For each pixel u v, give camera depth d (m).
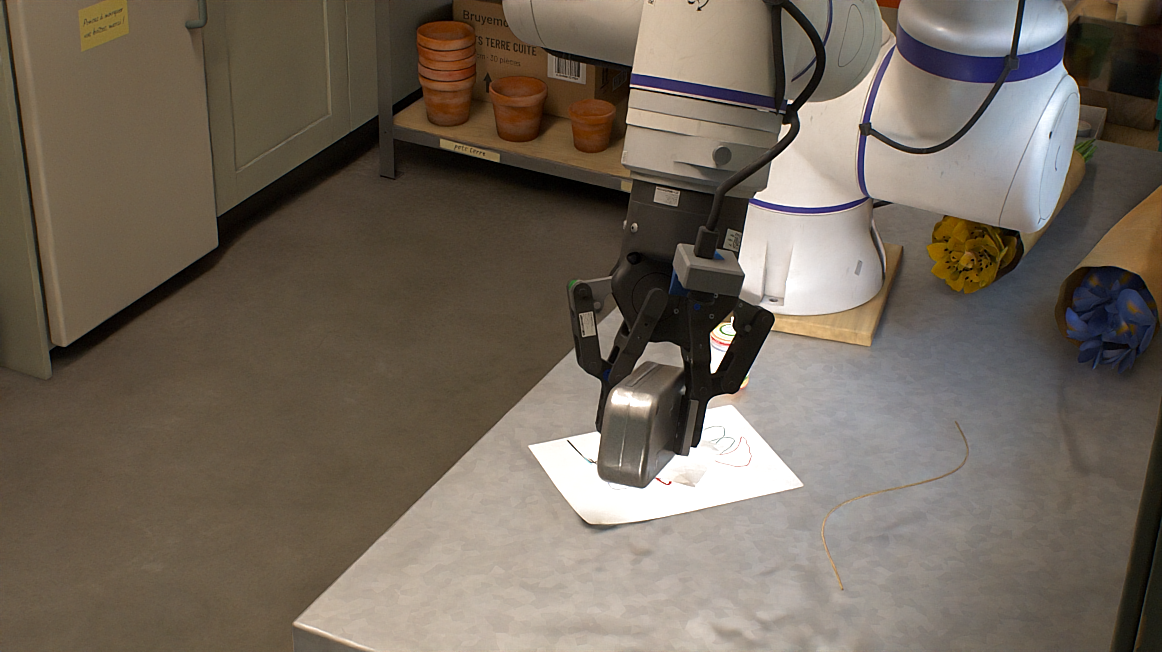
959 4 1.709
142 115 3.488
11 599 2.884
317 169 4.251
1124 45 2.907
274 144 3.958
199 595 2.903
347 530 3.061
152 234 3.604
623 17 1.288
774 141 1.173
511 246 3.964
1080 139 2.386
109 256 3.500
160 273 3.658
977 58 1.716
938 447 1.748
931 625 1.517
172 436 3.294
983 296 2.011
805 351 1.899
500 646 1.481
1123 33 2.900
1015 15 1.707
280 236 3.981
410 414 3.375
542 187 4.223
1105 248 1.922
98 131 3.384
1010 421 1.791
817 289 1.916
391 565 1.570
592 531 1.619
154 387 3.436
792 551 1.600
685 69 1.140
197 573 2.951
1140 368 1.884
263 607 2.880
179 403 3.389
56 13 3.207
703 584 1.557
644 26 1.166
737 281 1.115
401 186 4.211
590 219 4.086
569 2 1.304
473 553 1.588
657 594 1.544
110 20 3.339
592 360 1.188
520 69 4.234
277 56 3.890
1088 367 1.884
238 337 3.602
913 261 2.079
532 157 4.051
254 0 3.768
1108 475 1.714
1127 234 1.947
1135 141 2.611
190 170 3.666
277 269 3.850
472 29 4.135
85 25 3.281
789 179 1.877
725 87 1.137
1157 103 2.619
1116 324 1.872
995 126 1.755
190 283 3.788
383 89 4.143
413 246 3.954
